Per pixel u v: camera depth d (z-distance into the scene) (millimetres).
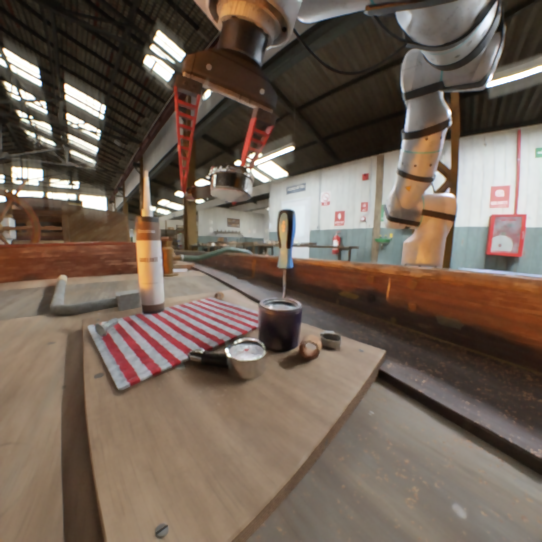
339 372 241
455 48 234
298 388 214
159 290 425
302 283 796
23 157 15544
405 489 122
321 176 4704
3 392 186
